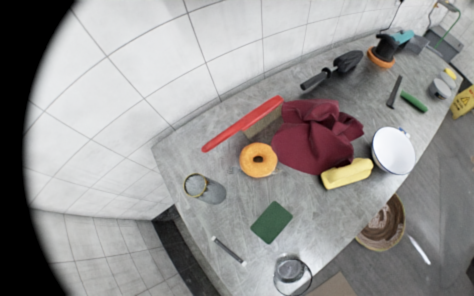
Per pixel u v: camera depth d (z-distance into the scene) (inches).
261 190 17.31
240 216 16.23
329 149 18.63
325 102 19.65
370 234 46.87
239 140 19.42
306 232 15.81
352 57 22.82
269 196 17.10
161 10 9.36
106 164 16.22
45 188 10.31
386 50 23.85
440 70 28.30
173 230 43.27
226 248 14.75
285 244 15.32
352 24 25.81
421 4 33.09
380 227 47.82
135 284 19.38
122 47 9.44
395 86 23.88
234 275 13.98
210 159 18.42
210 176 17.68
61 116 8.69
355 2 20.97
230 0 12.16
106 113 12.32
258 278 13.97
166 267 29.75
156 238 33.69
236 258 14.41
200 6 11.09
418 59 28.78
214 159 18.44
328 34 24.76
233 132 16.89
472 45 54.76
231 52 17.41
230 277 13.88
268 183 17.62
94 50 7.89
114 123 13.74
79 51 7.01
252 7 14.04
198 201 16.59
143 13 8.62
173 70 14.53
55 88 7.02
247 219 16.14
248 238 15.43
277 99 18.96
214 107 21.17
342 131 18.65
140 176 22.67
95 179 16.14
